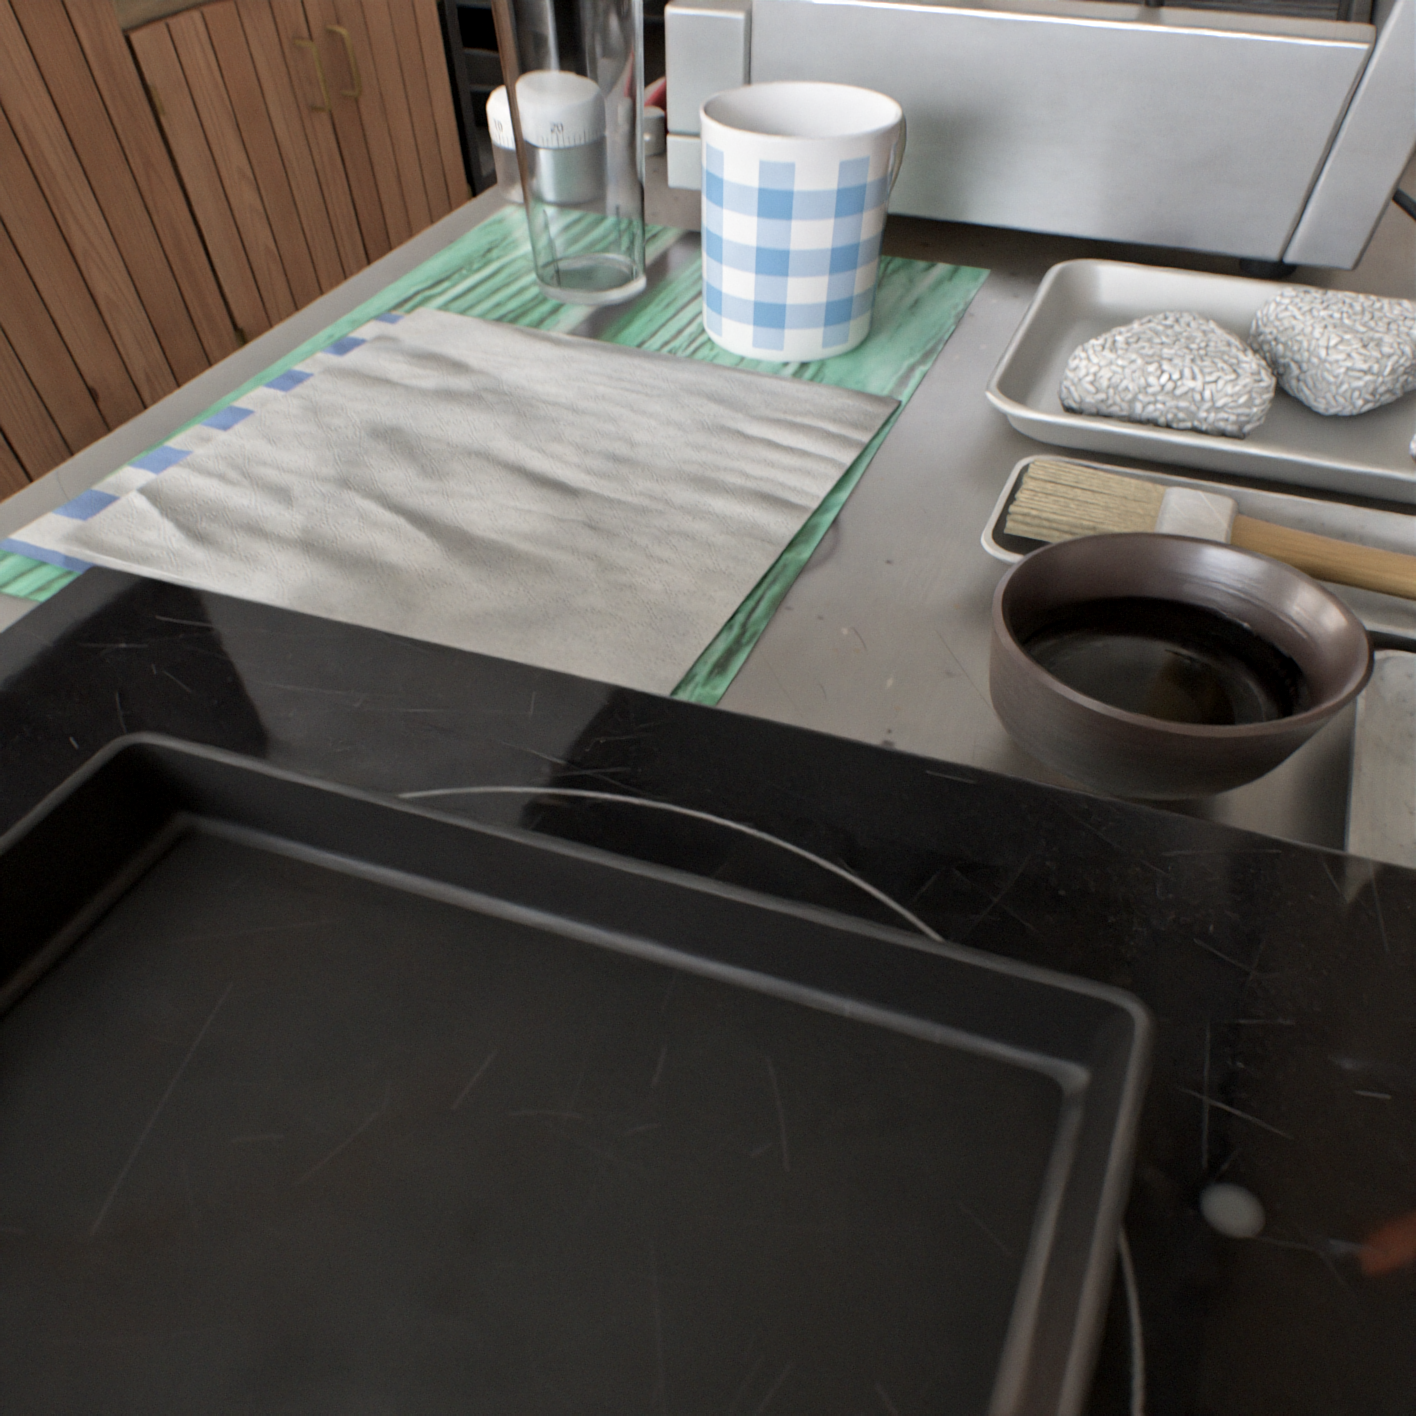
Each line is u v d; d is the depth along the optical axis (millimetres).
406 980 216
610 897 211
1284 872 238
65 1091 200
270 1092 200
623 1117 197
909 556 415
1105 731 283
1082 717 284
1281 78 495
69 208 1570
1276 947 225
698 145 602
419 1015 211
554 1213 185
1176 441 433
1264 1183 192
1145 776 294
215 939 223
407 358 513
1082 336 535
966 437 473
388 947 221
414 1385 168
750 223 466
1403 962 222
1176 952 224
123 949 221
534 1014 211
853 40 538
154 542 414
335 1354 171
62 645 289
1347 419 482
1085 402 463
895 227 628
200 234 1802
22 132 1473
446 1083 201
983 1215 185
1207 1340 174
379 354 515
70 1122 196
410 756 261
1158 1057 208
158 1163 191
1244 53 492
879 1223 184
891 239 617
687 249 605
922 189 582
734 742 264
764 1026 209
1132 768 292
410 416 477
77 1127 196
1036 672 287
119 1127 196
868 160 448
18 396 1594
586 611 386
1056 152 548
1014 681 299
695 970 217
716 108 473
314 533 418
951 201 582
